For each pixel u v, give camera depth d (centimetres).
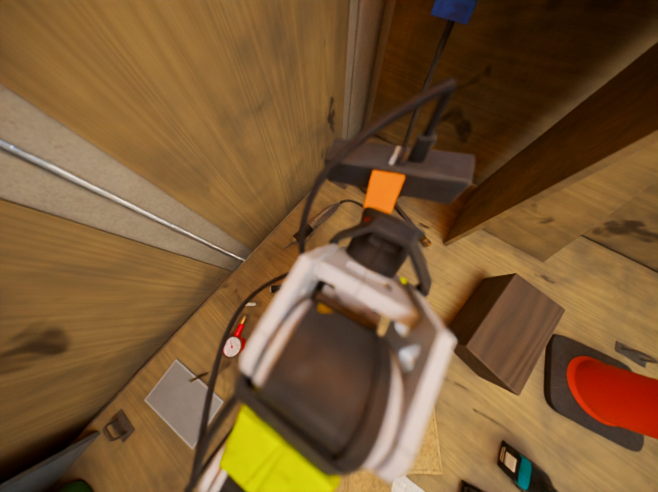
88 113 19.0
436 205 62.9
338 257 10.9
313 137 53.4
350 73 51.0
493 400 42.3
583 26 32.5
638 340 46.6
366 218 11.7
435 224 60.1
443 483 37.3
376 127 8.6
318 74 41.3
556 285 52.1
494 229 56.2
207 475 10.7
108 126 20.6
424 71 50.7
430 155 11.7
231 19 24.0
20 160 17.7
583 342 46.6
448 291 51.8
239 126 33.2
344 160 12.7
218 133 30.9
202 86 25.5
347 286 8.5
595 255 55.3
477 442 39.6
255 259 56.3
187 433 40.5
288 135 44.6
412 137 67.4
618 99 27.8
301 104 42.3
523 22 35.8
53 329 27.6
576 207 39.3
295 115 42.7
